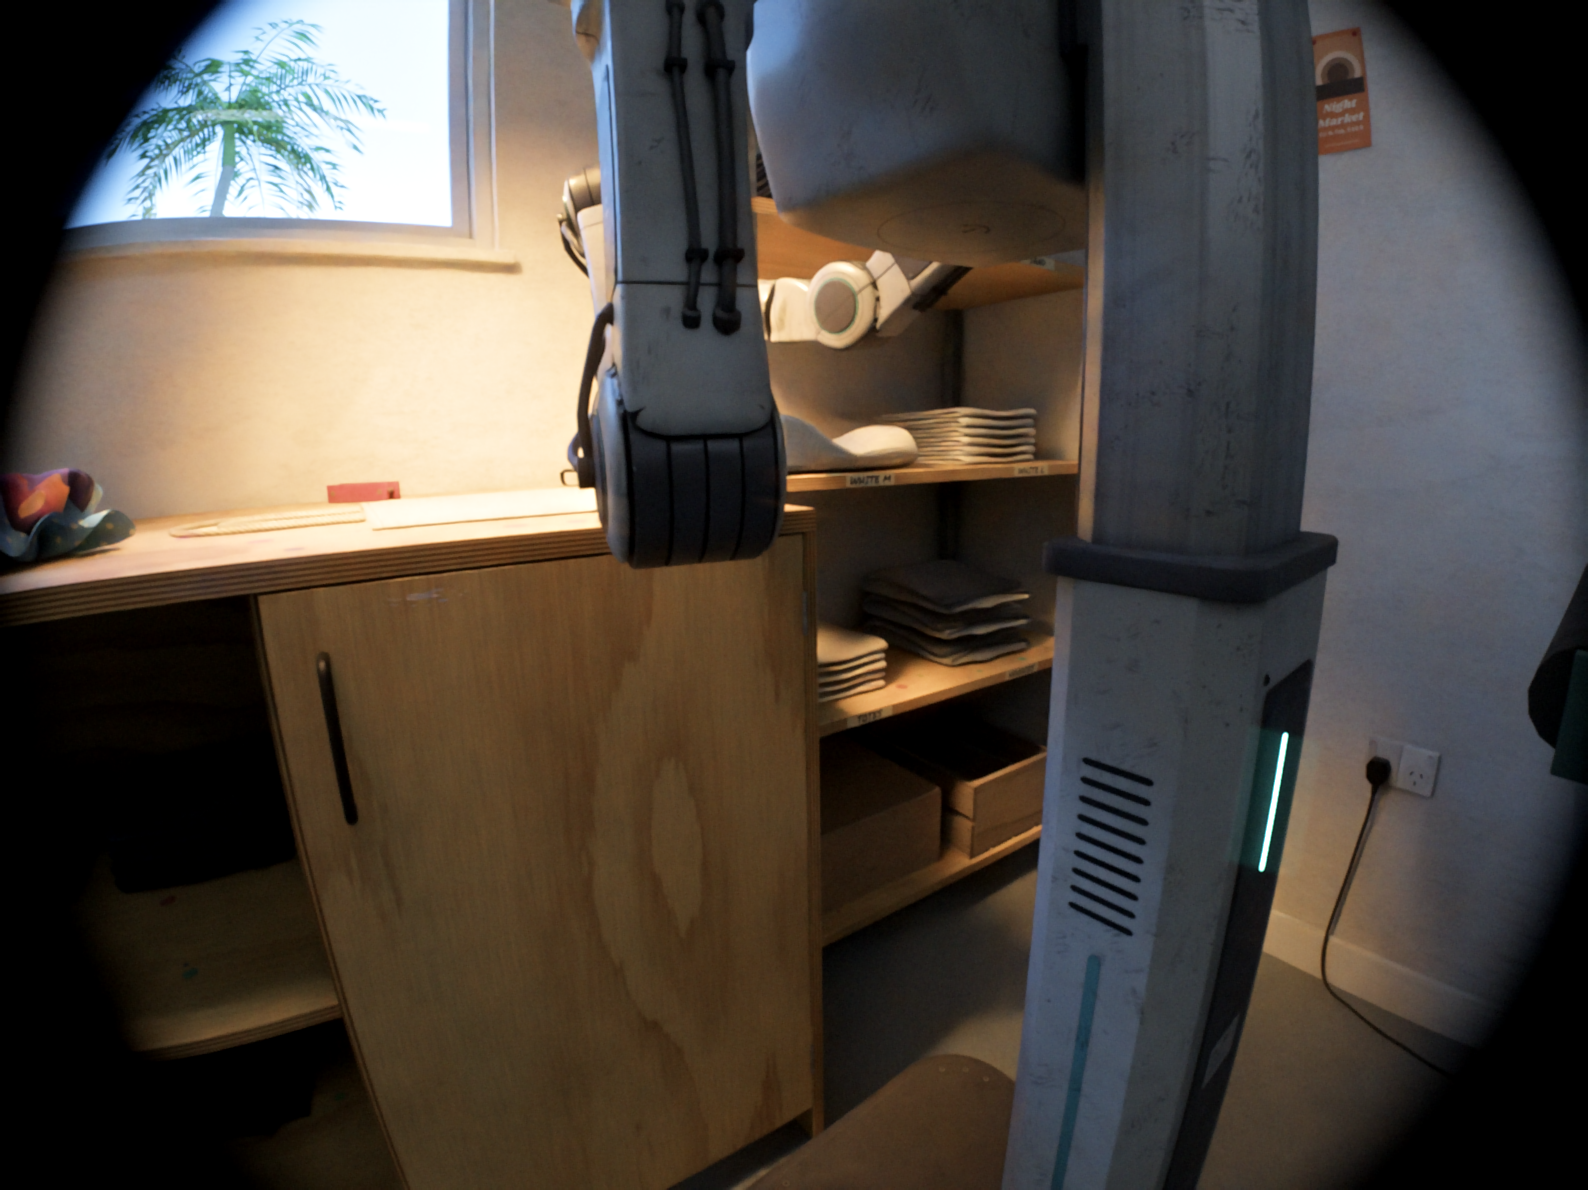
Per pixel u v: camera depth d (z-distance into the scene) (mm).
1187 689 327
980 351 1741
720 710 764
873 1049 1139
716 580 736
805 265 1268
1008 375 1681
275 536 649
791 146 410
